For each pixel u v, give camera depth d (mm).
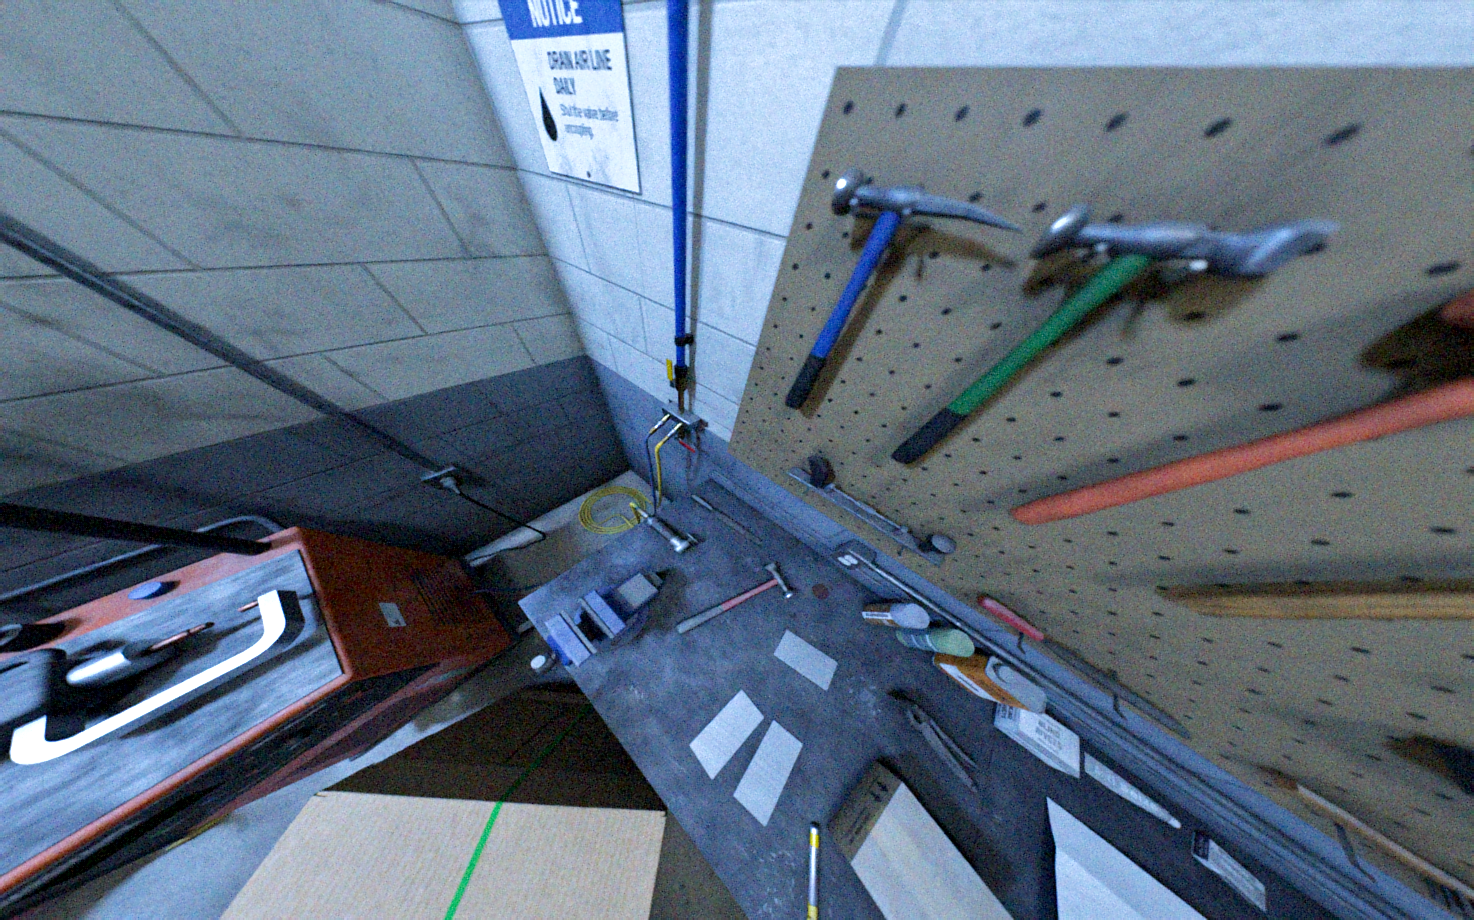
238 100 417
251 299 542
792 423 579
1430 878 342
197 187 441
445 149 565
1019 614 527
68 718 476
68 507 575
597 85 402
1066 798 603
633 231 543
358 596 750
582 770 677
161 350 519
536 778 625
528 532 1654
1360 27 144
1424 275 160
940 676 732
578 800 571
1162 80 169
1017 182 224
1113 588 385
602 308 807
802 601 822
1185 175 182
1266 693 350
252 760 559
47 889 449
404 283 659
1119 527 334
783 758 593
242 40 393
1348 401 197
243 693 549
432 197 597
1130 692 448
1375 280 168
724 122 339
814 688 683
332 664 592
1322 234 148
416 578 992
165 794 474
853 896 488
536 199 669
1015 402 318
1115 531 339
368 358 711
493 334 855
